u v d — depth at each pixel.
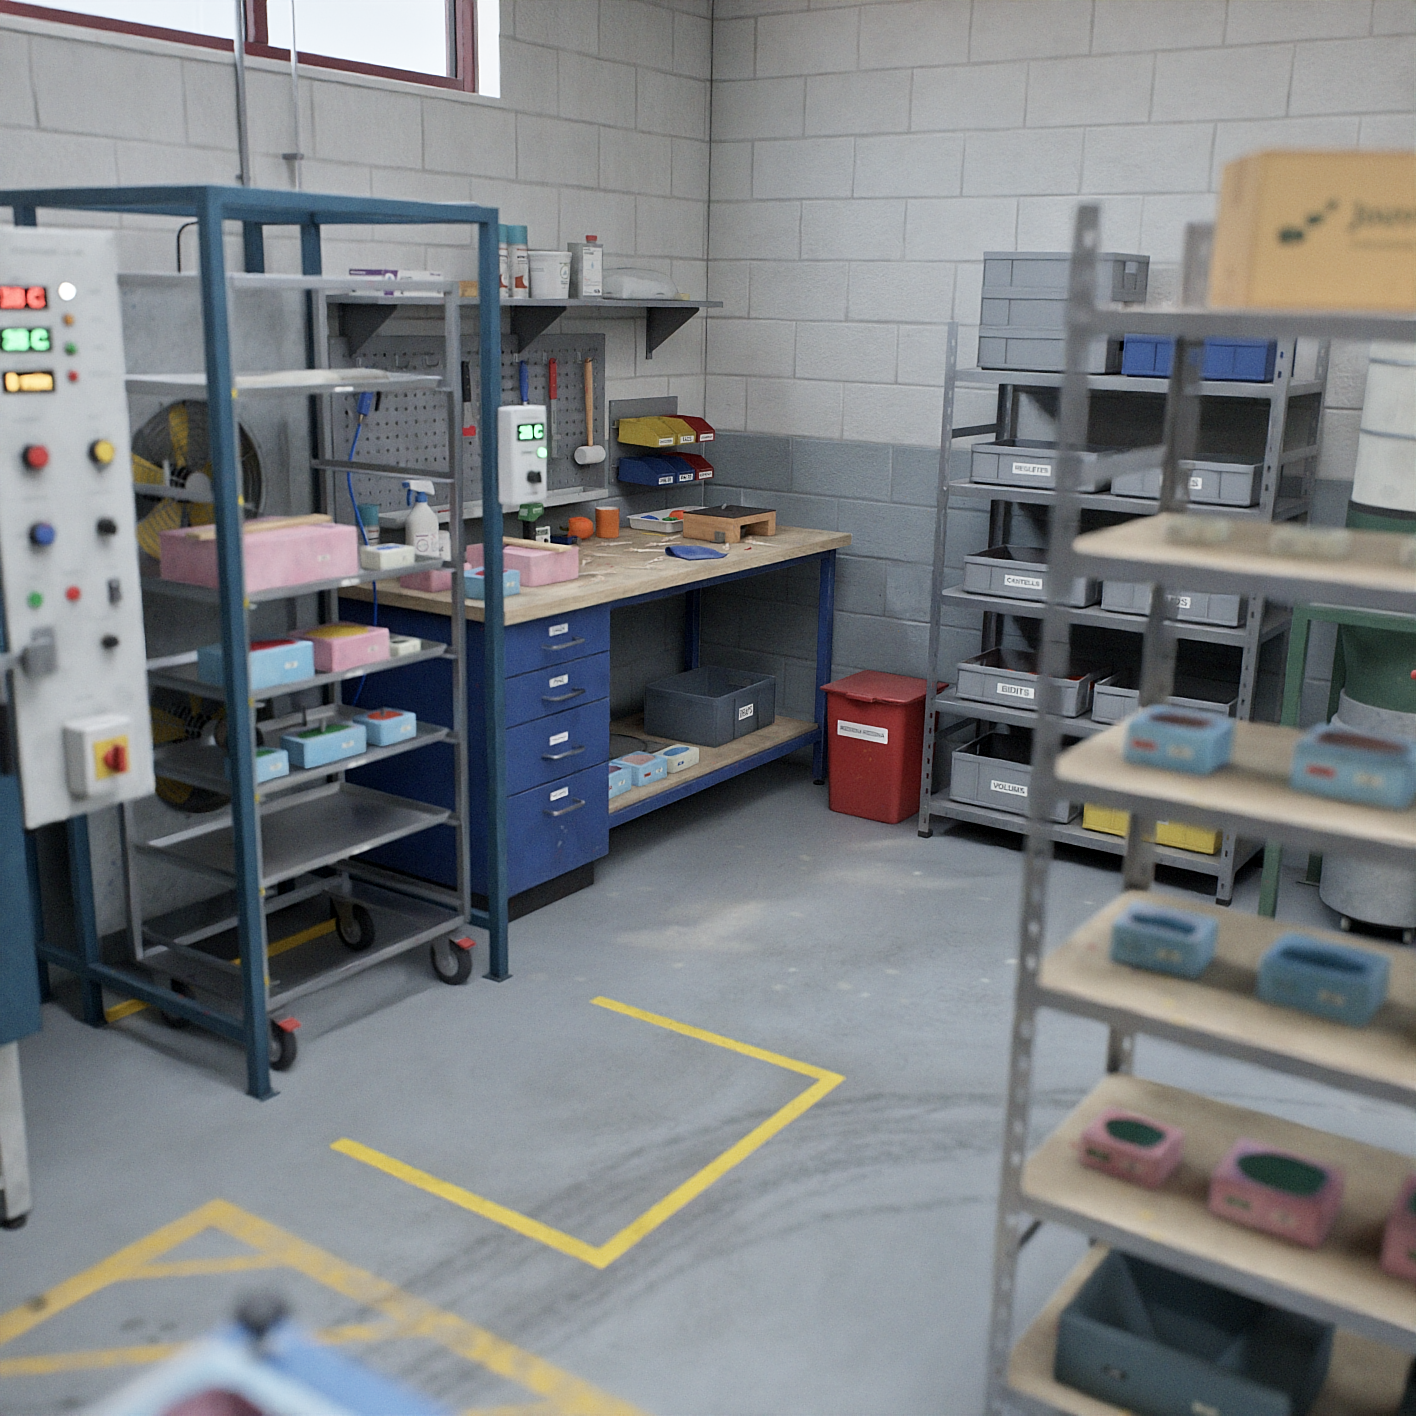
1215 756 2.100
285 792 4.081
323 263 4.202
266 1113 3.306
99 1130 3.225
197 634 3.770
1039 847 2.109
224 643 3.118
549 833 4.329
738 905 4.489
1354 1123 3.364
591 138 5.013
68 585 2.659
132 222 3.712
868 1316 2.691
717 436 5.763
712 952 4.164
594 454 5.126
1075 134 4.809
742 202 5.513
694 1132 3.269
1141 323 1.897
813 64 5.253
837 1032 3.727
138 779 2.839
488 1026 3.718
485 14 4.614
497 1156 3.162
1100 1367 2.276
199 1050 3.571
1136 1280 2.434
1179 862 4.616
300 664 3.454
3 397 2.509
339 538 3.480
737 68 5.416
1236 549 2.027
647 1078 3.489
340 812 3.893
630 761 4.894
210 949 4.113
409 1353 2.572
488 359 3.585
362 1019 3.739
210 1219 2.927
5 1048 2.796
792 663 5.775
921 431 5.297
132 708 2.804
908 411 5.310
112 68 3.605
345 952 4.113
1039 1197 2.225
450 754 4.216
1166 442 2.324
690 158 5.458
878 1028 3.752
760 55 5.357
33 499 2.580
